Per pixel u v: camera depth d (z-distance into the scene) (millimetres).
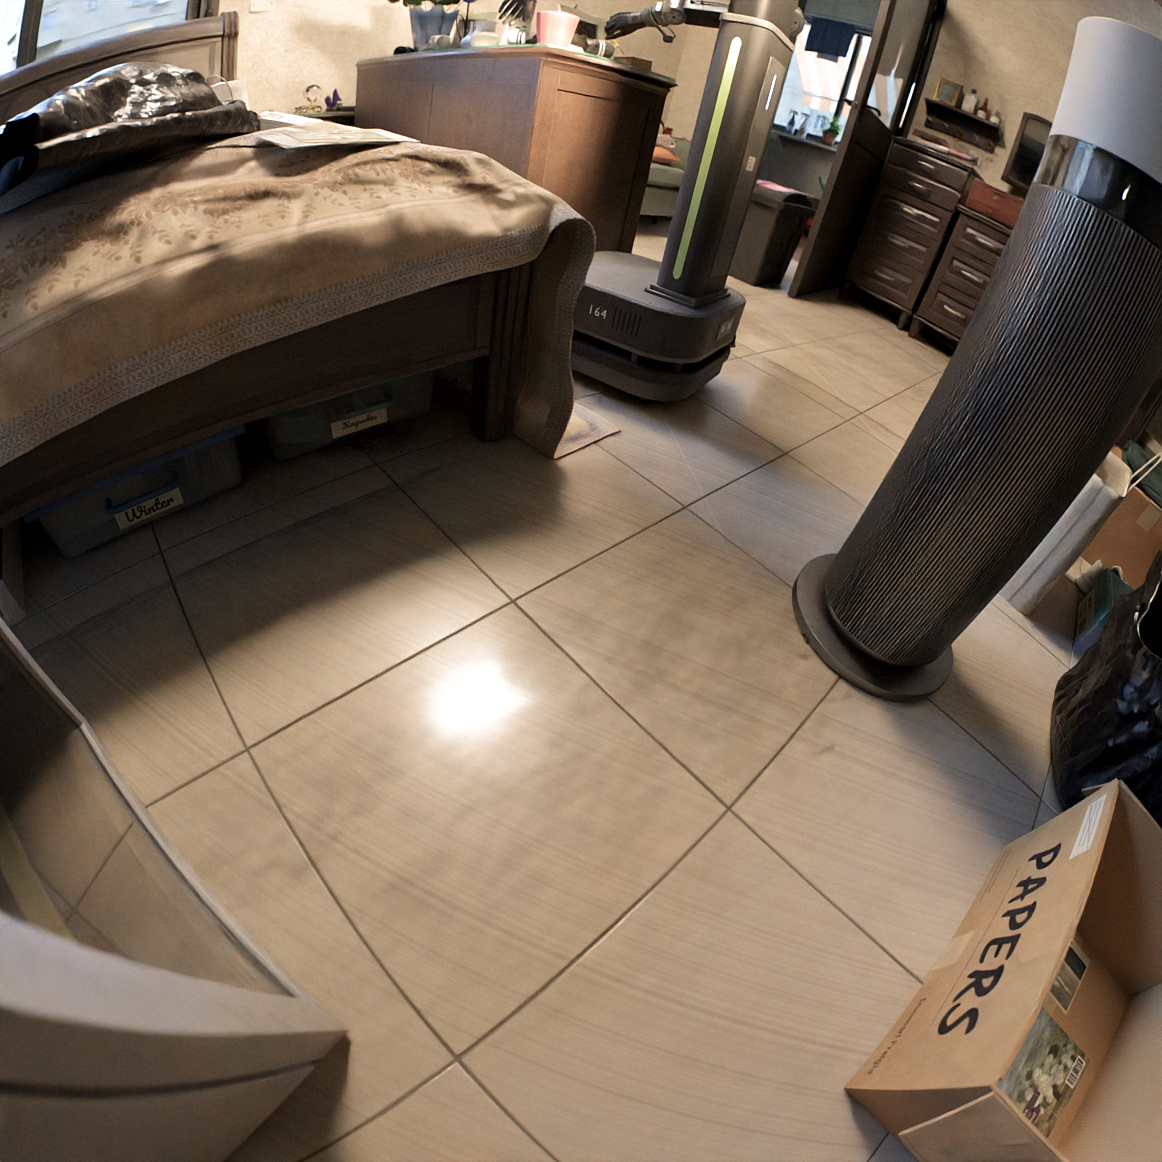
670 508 995
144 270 414
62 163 297
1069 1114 311
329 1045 347
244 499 834
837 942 511
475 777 595
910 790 660
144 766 511
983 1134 224
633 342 1121
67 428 440
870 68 1536
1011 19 1299
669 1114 376
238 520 799
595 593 819
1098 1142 222
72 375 411
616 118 1208
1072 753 646
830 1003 462
